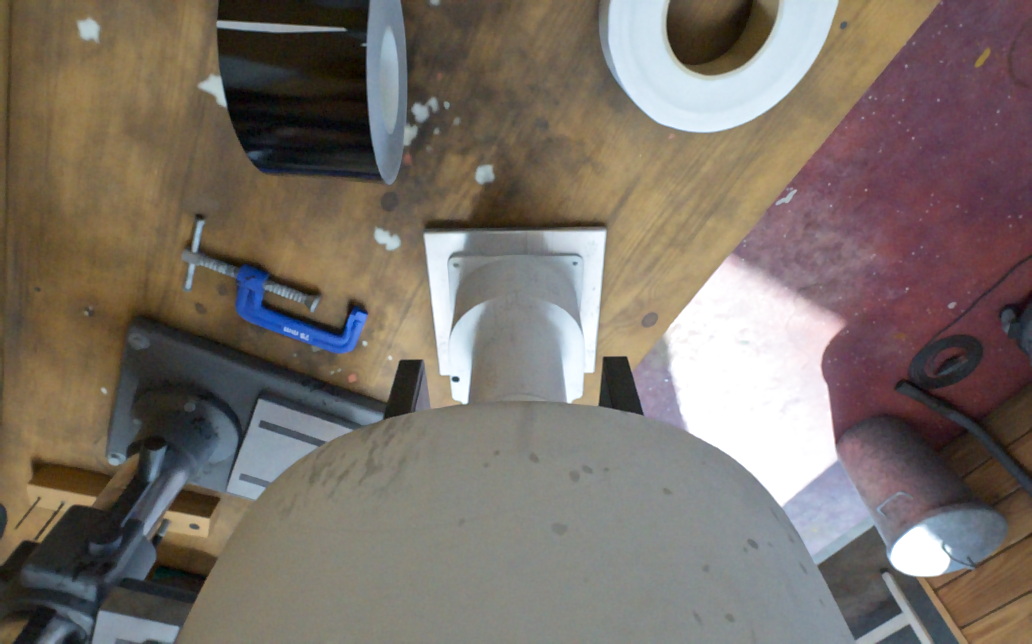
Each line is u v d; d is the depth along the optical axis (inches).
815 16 14.60
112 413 24.82
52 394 24.11
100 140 18.07
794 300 63.53
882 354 68.37
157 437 17.78
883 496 67.08
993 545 63.18
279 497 2.34
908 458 67.82
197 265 20.14
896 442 70.19
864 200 56.79
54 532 16.50
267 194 19.24
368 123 12.70
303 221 19.84
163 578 28.46
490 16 16.34
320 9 11.95
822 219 57.87
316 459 2.47
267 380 22.85
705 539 1.98
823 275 61.73
